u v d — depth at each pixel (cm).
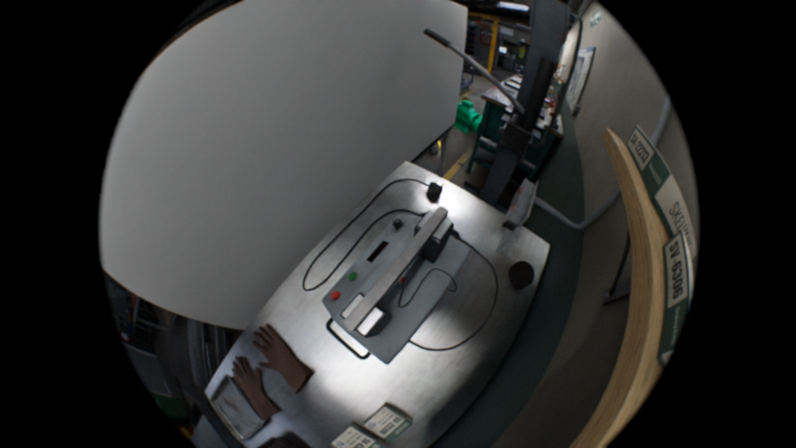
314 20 20.1
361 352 44.2
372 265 45.0
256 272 47.9
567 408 9.8
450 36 56.1
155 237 14.2
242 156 29.6
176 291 21.3
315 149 46.8
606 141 11.5
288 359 40.2
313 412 33.0
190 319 70.7
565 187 65.6
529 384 23.6
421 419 33.0
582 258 33.1
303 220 57.3
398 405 35.8
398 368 41.7
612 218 24.5
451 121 114.5
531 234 59.9
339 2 19.3
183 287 23.6
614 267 19.0
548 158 124.6
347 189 68.7
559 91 152.7
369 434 29.2
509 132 54.4
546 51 25.5
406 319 37.3
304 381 38.5
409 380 39.8
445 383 38.6
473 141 223.3
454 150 212.6
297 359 42.1
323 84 35.7
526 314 47.9
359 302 26.3
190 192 21.1
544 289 46.2
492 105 119.7
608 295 17.3
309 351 43.7
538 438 8.9
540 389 19.5
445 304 50.4
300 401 34.6
